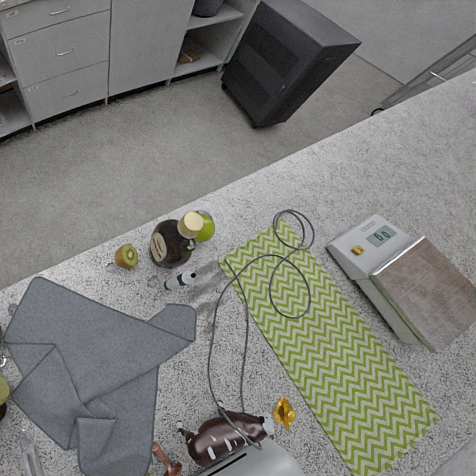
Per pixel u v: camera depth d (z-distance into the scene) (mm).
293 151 1479
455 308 261
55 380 335
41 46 1133
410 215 372
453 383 265
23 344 359
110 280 392
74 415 306
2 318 384
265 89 1344
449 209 367
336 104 1625
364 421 264
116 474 254
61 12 983
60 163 1590
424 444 245
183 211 424
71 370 340
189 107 1708
